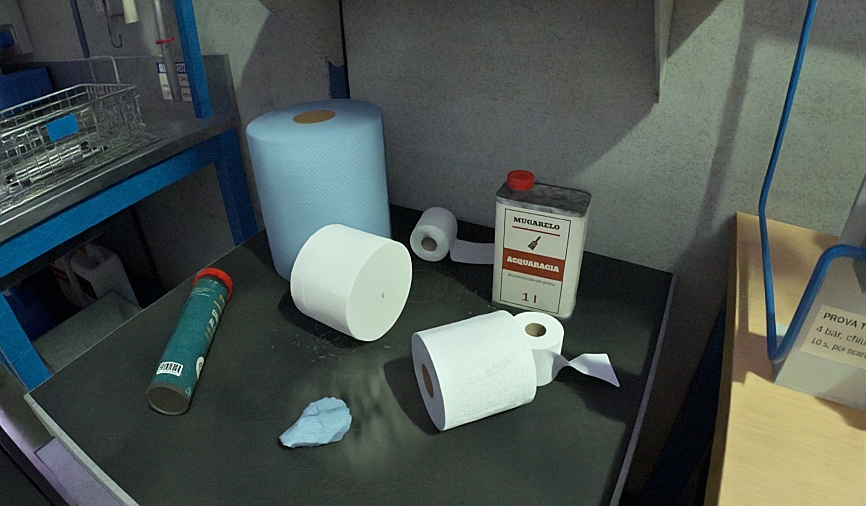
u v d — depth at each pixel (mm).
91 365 617
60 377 595
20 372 755
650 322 668
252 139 657
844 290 325
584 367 580
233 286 770
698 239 726
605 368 594
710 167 664
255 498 461
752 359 423
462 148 860
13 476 650
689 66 611
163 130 1021
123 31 1171
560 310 668
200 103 1050
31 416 1429
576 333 657
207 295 662
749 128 608
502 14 704
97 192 838
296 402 570
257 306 726
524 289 674
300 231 701
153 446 509
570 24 664
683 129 658
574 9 650
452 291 745
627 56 648
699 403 829
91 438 513
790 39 526
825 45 508
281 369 616
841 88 521
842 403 365
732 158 641
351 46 862
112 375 602
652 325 663
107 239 1895
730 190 664
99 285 1432
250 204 1197
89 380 592
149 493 458
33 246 747
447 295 737
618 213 775
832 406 366
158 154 930
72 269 1529
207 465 492
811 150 576
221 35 1003
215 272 703
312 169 648
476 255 822
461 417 488
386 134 925
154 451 503
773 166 584
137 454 498
